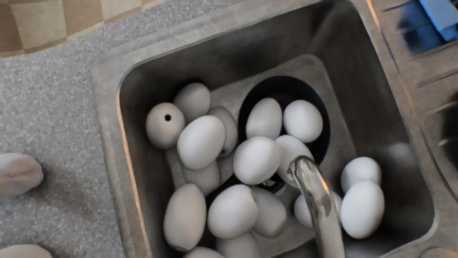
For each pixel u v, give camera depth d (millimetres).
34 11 1432
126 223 347
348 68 495
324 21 482
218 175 477
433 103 393
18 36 1399
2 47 1383
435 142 380
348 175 470
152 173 438
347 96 524
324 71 578
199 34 405
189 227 386
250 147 419
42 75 393
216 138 403
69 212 351
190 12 416
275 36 472
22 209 352
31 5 1439
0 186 319
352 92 503
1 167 321
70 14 1432
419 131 377
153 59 400
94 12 1434
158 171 470
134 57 397
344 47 490
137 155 398
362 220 391
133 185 359
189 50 413
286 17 431
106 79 389
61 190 357
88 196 356
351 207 404
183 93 481
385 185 466
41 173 346
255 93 536
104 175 363
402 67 405
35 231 346
